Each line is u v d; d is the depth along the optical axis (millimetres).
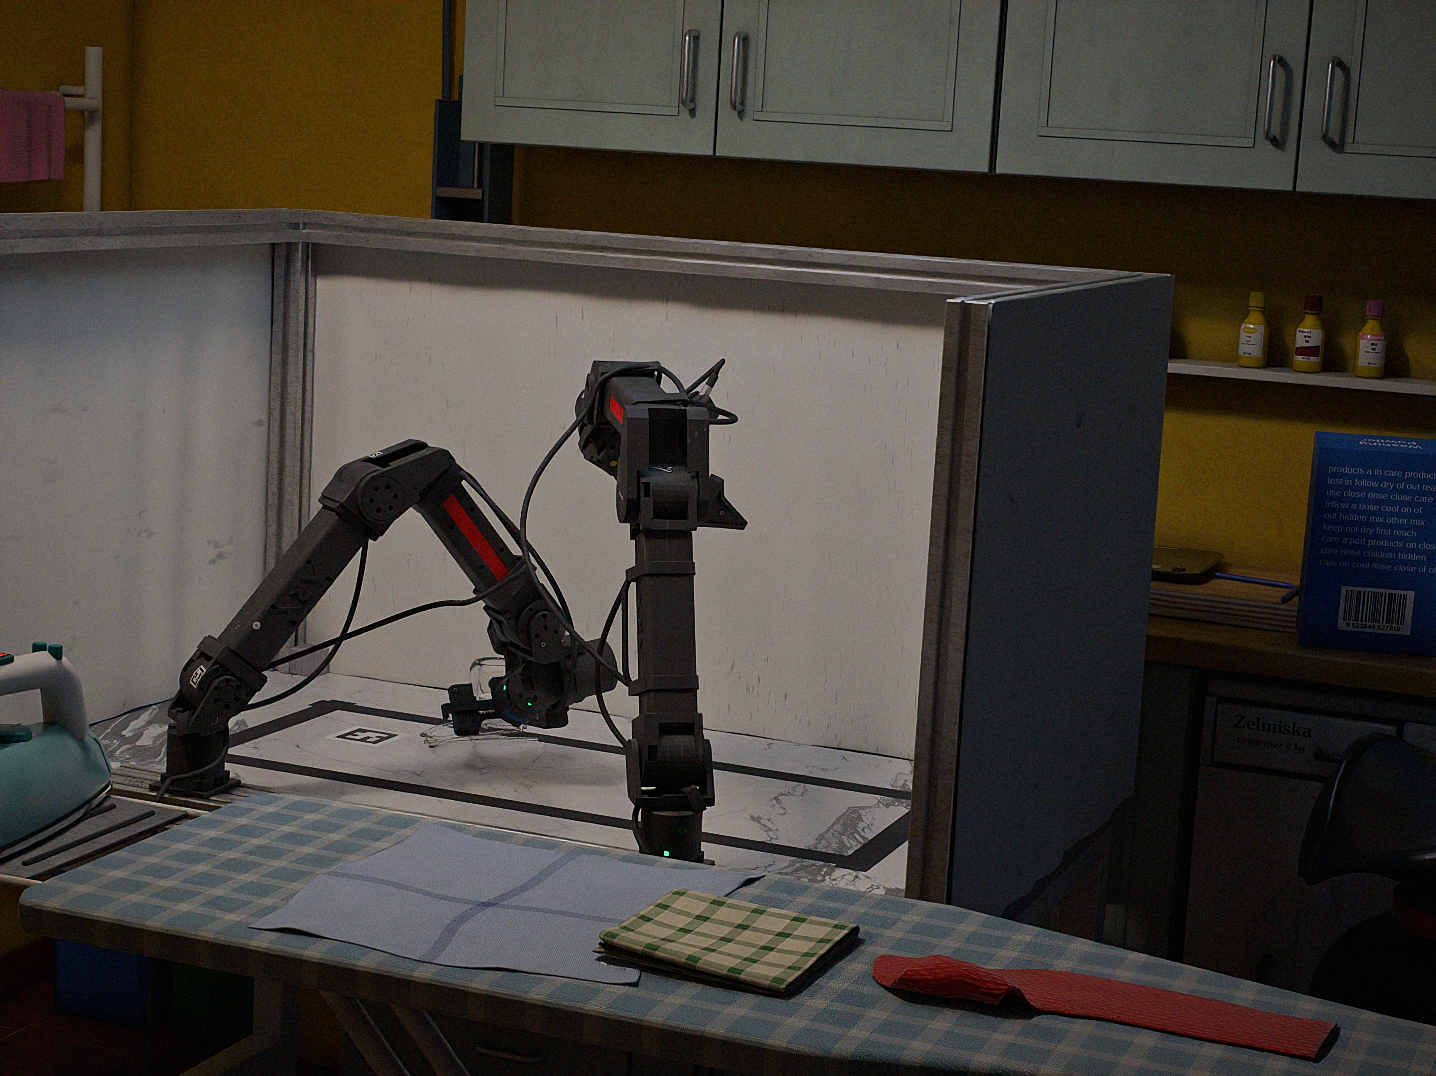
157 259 3131
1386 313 3590
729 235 3934
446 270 3319
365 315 3371
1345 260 3601
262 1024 3504
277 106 4194
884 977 1865
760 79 3544
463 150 4071
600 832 2763
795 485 3171
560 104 3659
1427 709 3055
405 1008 2083
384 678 3429
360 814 2226
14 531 2924
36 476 2954
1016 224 3767
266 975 1877
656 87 3604
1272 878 3148
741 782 3005
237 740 3067
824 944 1908
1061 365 2517
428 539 3380
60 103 3934
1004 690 2457
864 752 3319
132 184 4314
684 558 2557
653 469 2574
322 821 2198
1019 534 2442
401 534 3391
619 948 1874
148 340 3134
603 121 3640
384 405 3379
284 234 3304
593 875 2084
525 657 2892
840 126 3513
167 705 3223
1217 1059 1747
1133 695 3005
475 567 2829
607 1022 1777
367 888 2016
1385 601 3090
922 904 2058
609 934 1873
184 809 2248
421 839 2157
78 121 4158
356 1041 2021
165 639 3234
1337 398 3630
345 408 3398
